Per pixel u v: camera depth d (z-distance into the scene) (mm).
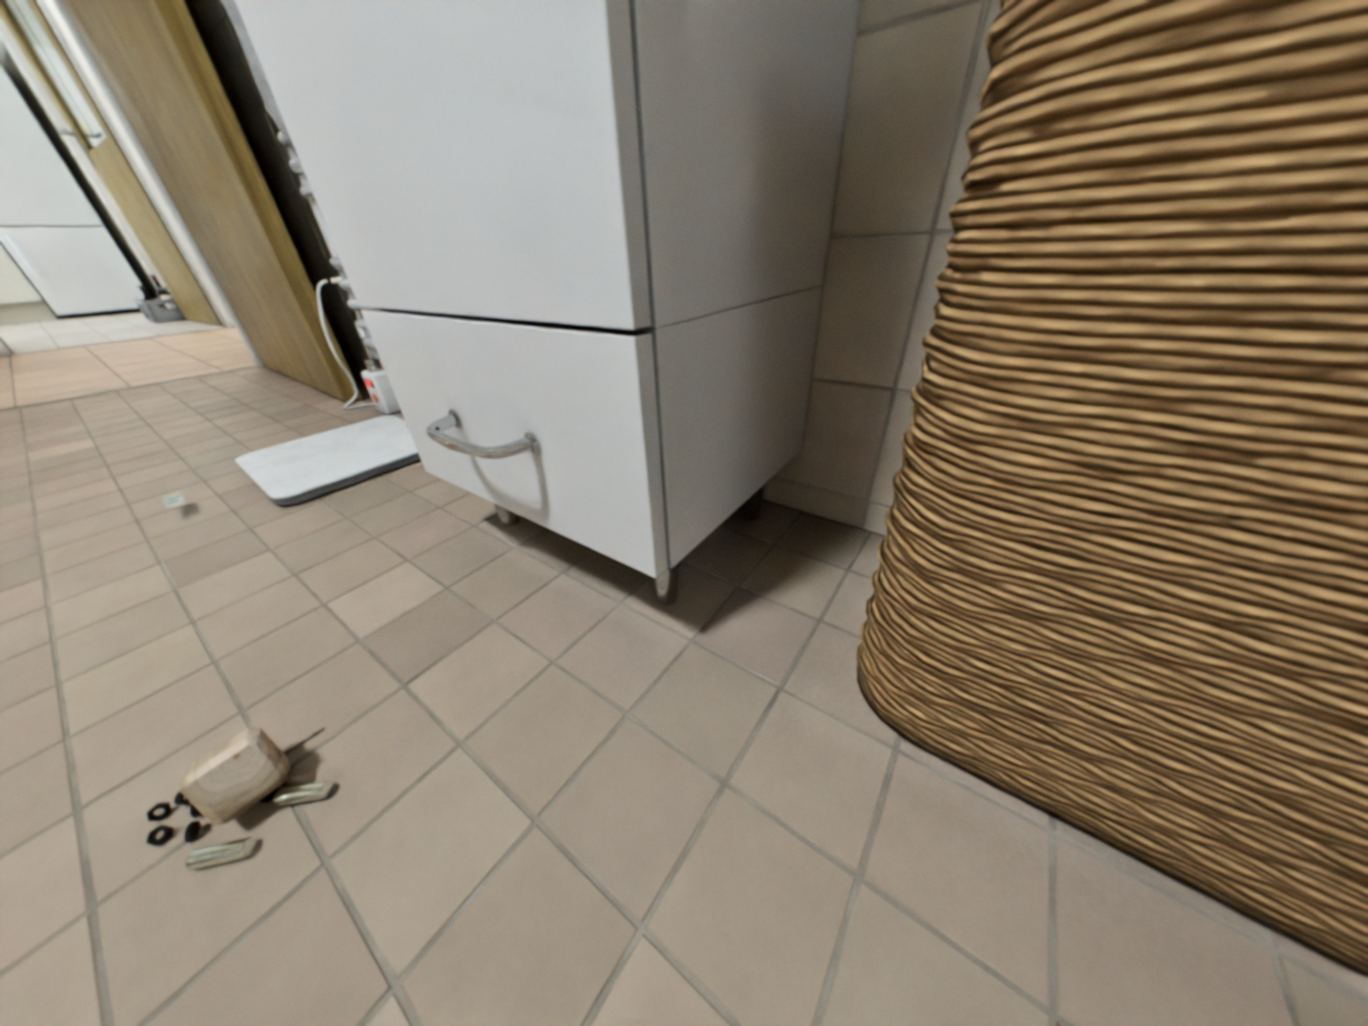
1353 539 154
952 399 220
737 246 320
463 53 240
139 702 405
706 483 389
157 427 1097
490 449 363
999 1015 223
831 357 515
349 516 681
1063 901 260
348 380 1183
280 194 1150
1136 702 227
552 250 268
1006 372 191
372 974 245
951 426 220
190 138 1006
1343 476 149
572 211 246
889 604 312
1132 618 207
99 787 339
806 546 568
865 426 529
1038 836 288
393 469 824
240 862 293
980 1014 223
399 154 310
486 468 460
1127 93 138
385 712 385
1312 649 176
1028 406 190
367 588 530
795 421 532
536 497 426
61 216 3496
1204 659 198
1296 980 229
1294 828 212
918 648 296
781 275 390
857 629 445
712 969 241
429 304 378
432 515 673
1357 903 212
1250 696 195
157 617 501
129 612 510
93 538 655
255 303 1314
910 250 424
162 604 520
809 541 577
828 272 475
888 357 480
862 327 481
